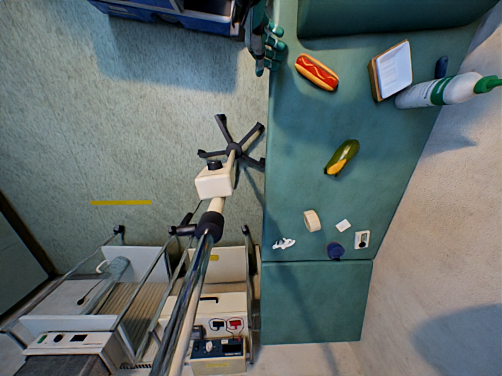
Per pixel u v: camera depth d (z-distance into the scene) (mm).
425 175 649
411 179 703
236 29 264
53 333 795
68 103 1029
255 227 1487
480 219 500
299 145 589
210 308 848
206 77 998
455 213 559
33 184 1242
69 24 877
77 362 720
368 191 678
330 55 481
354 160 620
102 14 865
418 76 512
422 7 396
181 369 117
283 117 548
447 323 585
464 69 532
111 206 1345
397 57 467
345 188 668
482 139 494
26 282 1356
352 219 736
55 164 1185
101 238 1477
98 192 1289
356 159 618
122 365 906
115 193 1297
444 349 594
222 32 863
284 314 902
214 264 1325
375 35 466
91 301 1307
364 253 828
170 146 1161
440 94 413
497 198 466
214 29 844
